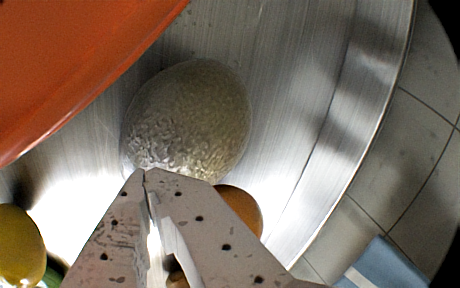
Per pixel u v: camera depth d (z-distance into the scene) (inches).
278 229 14.53
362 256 6.04
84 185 6.30
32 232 4.45
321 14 6.74
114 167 6.51
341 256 10.50
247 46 6.32
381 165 8.29
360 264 6.01
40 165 5.18
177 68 4.13
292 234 13.32
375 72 7.36
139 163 4.22
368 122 8.15
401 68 6.38
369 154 8.84
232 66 6.49
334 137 9.94
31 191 5.37
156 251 10.06
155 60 5.37
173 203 2.20
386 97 7.15
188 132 3.86
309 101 9.04
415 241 6.43
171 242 2.32
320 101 9.42
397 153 7.45
